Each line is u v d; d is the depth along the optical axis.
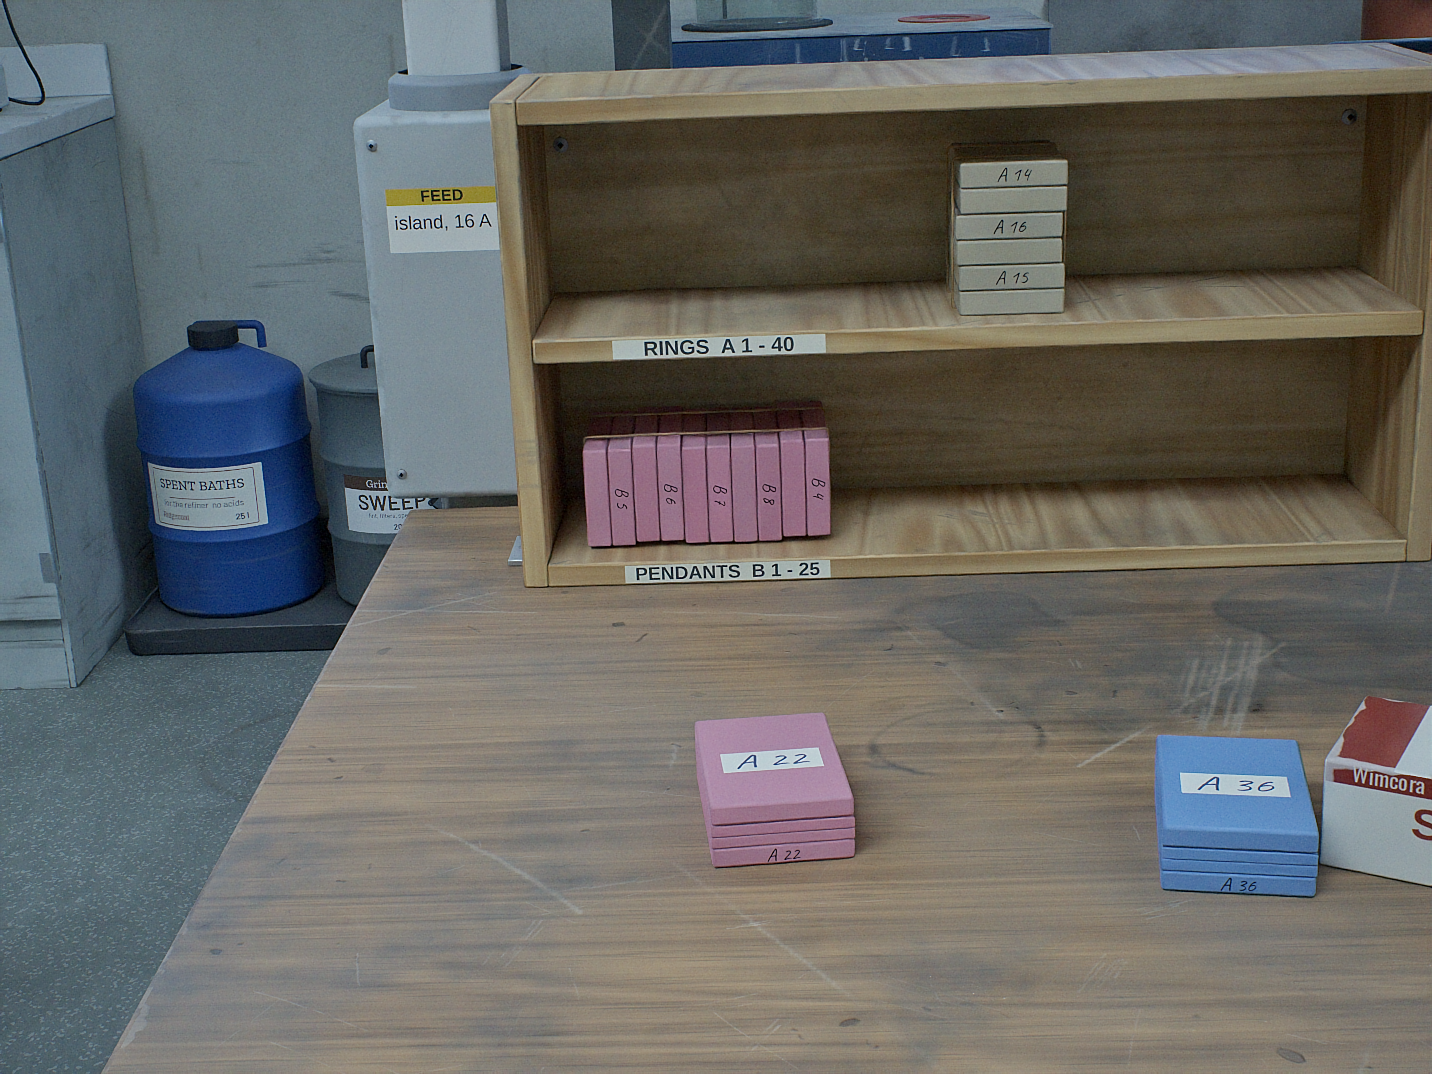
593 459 0.973
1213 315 0.930
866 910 0.661
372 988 0.626
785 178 1.021
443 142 1.044
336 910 0.674
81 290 3.348
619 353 0.936
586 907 0.670
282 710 3.151
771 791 0.694
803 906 0.665
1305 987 0.606
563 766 0.777
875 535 0.994
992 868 0.685
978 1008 0.602
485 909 0.671
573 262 1.037
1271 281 0.999
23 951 2.458
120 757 3.002
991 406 1.058
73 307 3.307
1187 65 0.932
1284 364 1.047
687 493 0.979
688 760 0.778
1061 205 0.930
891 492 1.062
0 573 3.191
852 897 0.669
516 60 3.502
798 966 0.629
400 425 1.093
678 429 0.997
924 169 1.019
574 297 1.027
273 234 3.607
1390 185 0.969
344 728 0.821
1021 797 0.736
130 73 3.521
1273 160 1.014
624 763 0.778
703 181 1.023
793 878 0.684
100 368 3.431
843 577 0.970
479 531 1.064
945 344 0.932
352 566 3.441
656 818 0.731
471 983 0.626
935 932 0.645
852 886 0.677
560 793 0.754
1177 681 0.834
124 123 3.549
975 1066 0.573
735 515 0.983
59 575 3.212
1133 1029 0.588
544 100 0.900
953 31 3.010
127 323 3.581
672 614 0.933
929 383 1.054
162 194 3.588
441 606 0.955
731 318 0.964
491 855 0.708
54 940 2.481
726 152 1.018
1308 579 0.945
